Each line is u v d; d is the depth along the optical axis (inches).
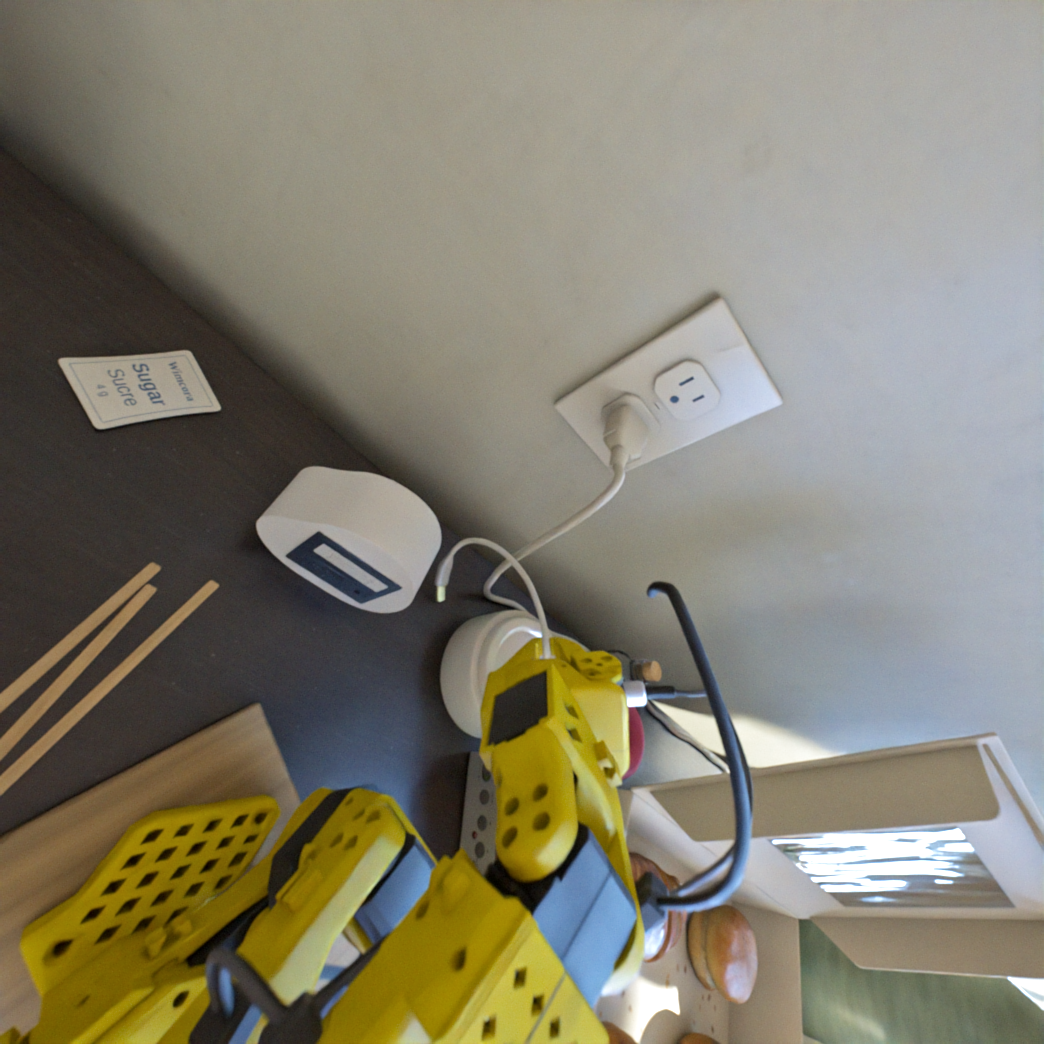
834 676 16.62
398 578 9.96
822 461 10.56
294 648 10.95
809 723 19.75
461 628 14.11
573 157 7.88
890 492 10.58
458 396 12.62
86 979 6.37
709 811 11.98
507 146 8.07
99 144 10.54
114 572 9.12
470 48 7.28
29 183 10.02
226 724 9.30
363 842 5.89
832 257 7.75
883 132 6.53
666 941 13.78
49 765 7.82
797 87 6.47
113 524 9.32
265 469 11.69
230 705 9.78
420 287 10.59
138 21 8.48
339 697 11.33
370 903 5.78
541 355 10.88
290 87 8.47
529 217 8.79
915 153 6.58
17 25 9.21
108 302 10.39
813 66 6.29
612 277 9.10
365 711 11.65
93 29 8.82
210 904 7.20
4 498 8.37
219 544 10.51
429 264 10.11
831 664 16.15
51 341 9.49
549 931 4.43
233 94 8.87
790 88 6.50
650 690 8.50
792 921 18.05
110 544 9.20
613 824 6.24
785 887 16.27
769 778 11.56
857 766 10.52
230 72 8.61
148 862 7.53
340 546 9.54
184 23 8.27
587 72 7.05
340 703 11.30
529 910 4.44
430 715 12.83
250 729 9.55
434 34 7.29
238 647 10.18
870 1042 17.99
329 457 13.00
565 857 4.85
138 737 8.67
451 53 7.40
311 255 10.88
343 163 9.15
